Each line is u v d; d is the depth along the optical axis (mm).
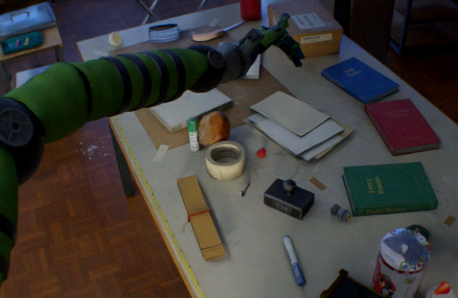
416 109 1537
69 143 2732
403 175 1321
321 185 1349
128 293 2016
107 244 2208
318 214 1274
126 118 1595
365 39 2477
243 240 1223
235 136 1511
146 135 1529
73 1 4107
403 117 1509
